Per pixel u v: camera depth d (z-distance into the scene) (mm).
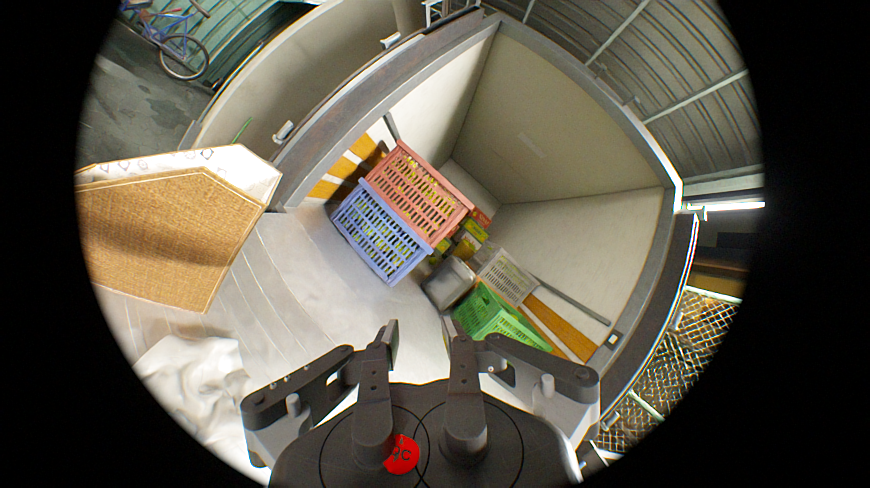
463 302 856
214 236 99
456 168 3545
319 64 1097
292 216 503
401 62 533
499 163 2192
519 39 696
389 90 577
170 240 65
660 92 749
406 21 1353
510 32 699
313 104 1347
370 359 51
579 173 1108
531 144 1389
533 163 1584
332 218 732
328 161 567
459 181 3474
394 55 497
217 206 96
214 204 93
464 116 1904
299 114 1291
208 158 121
